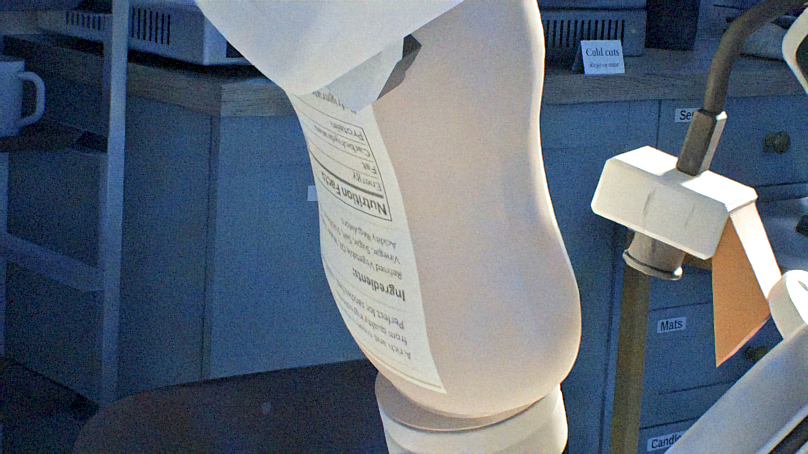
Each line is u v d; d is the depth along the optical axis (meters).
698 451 0.443
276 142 2.338
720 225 0.517
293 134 2.352
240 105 2.272
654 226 0.523
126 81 2.418
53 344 2.639
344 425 1.364
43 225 2.639
